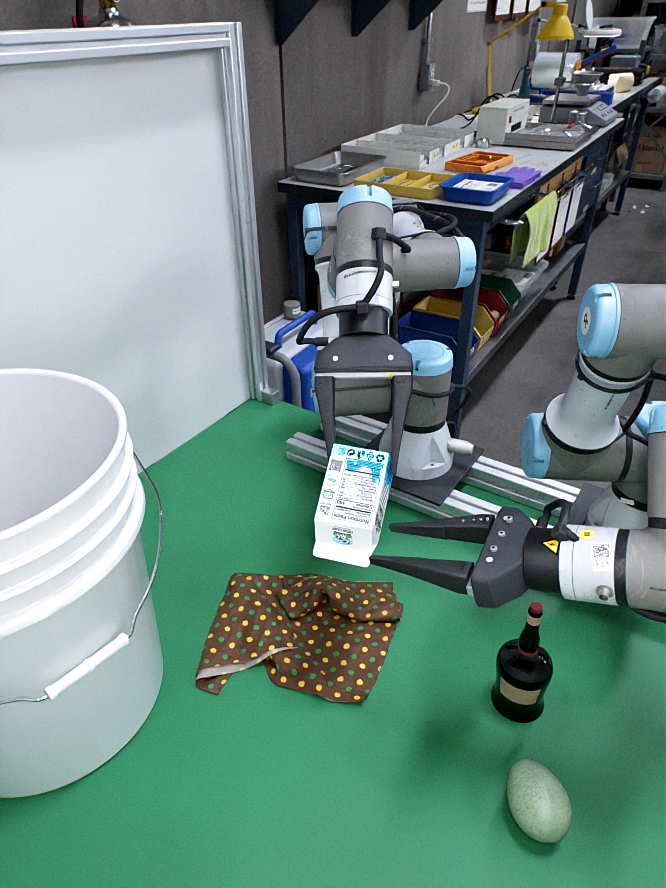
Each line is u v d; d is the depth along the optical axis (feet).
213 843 2.129
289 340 6.358
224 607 2.861
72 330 3.088
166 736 2.433
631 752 2.371
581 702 2.535
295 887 2.024
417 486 3.412
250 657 2.665
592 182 10.126
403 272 2.556
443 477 3.474
